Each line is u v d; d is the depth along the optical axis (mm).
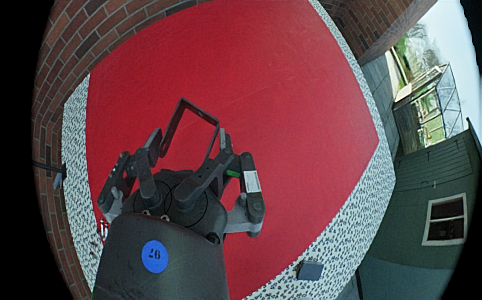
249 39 511
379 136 623
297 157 441
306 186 426
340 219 429
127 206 56
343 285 359
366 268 1127
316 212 412
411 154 1635
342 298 1115
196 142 373
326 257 379
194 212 73
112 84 320
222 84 435
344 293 1142
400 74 4165
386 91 2696
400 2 632
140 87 356
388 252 856
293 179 420
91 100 270
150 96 362
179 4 595
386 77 2983
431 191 706
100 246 173
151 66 383
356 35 1415
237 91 443
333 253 389
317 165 454
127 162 85
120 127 306
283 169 420
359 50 1464
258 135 425
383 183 551
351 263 393
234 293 287
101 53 389
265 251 345
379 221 485
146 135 333
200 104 402
